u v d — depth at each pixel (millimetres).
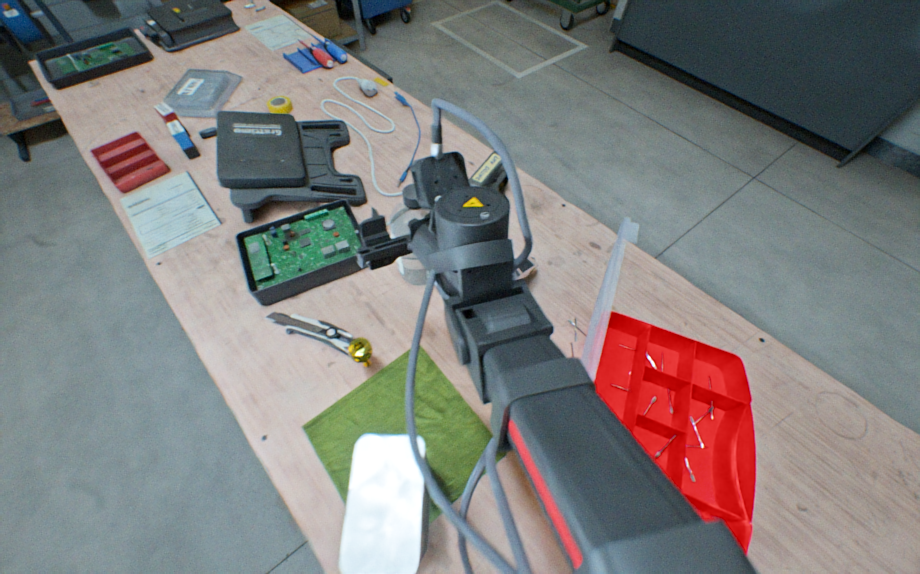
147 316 1570
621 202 1942
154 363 1459
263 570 1112
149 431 1323
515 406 211
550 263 715
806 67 1993
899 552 473
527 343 254
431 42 2850
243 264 652
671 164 2105
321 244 687
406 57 2727
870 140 1937
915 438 547
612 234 755
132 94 1016
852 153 2016
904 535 483
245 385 585
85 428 1327
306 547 1143
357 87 1039
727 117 2348
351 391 580
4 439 1306
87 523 1174
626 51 2738
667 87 2529
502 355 247
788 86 2090
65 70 1046
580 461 174
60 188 1979
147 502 1205
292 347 620
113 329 1537
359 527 310
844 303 1619
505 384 222
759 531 484
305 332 620
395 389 582
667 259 1744
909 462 529
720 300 1625
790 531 485
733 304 1614
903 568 464
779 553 472
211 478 1244
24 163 2085
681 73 2527
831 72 1929
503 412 219
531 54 2759
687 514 149
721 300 1625
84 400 1380
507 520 206
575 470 171
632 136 2240
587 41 2869
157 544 1146
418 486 326
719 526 140
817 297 1635
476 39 2878
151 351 1485
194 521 1178
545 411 202
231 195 700
